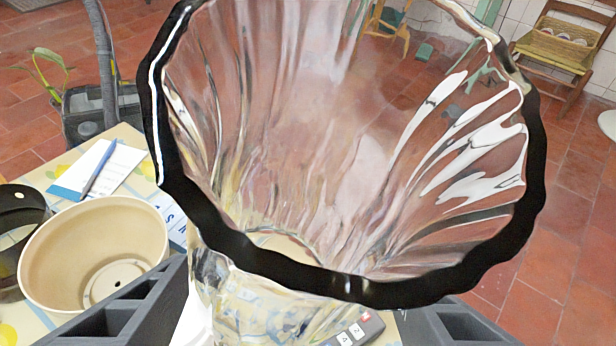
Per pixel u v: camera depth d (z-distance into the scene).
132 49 2.361
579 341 1.306
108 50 0.993
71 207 0.505
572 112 2.237
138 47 2.382
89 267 0.542
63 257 0.515
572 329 1.333
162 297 0.099
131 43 2.408
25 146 1.739
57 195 0.640
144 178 0.685
